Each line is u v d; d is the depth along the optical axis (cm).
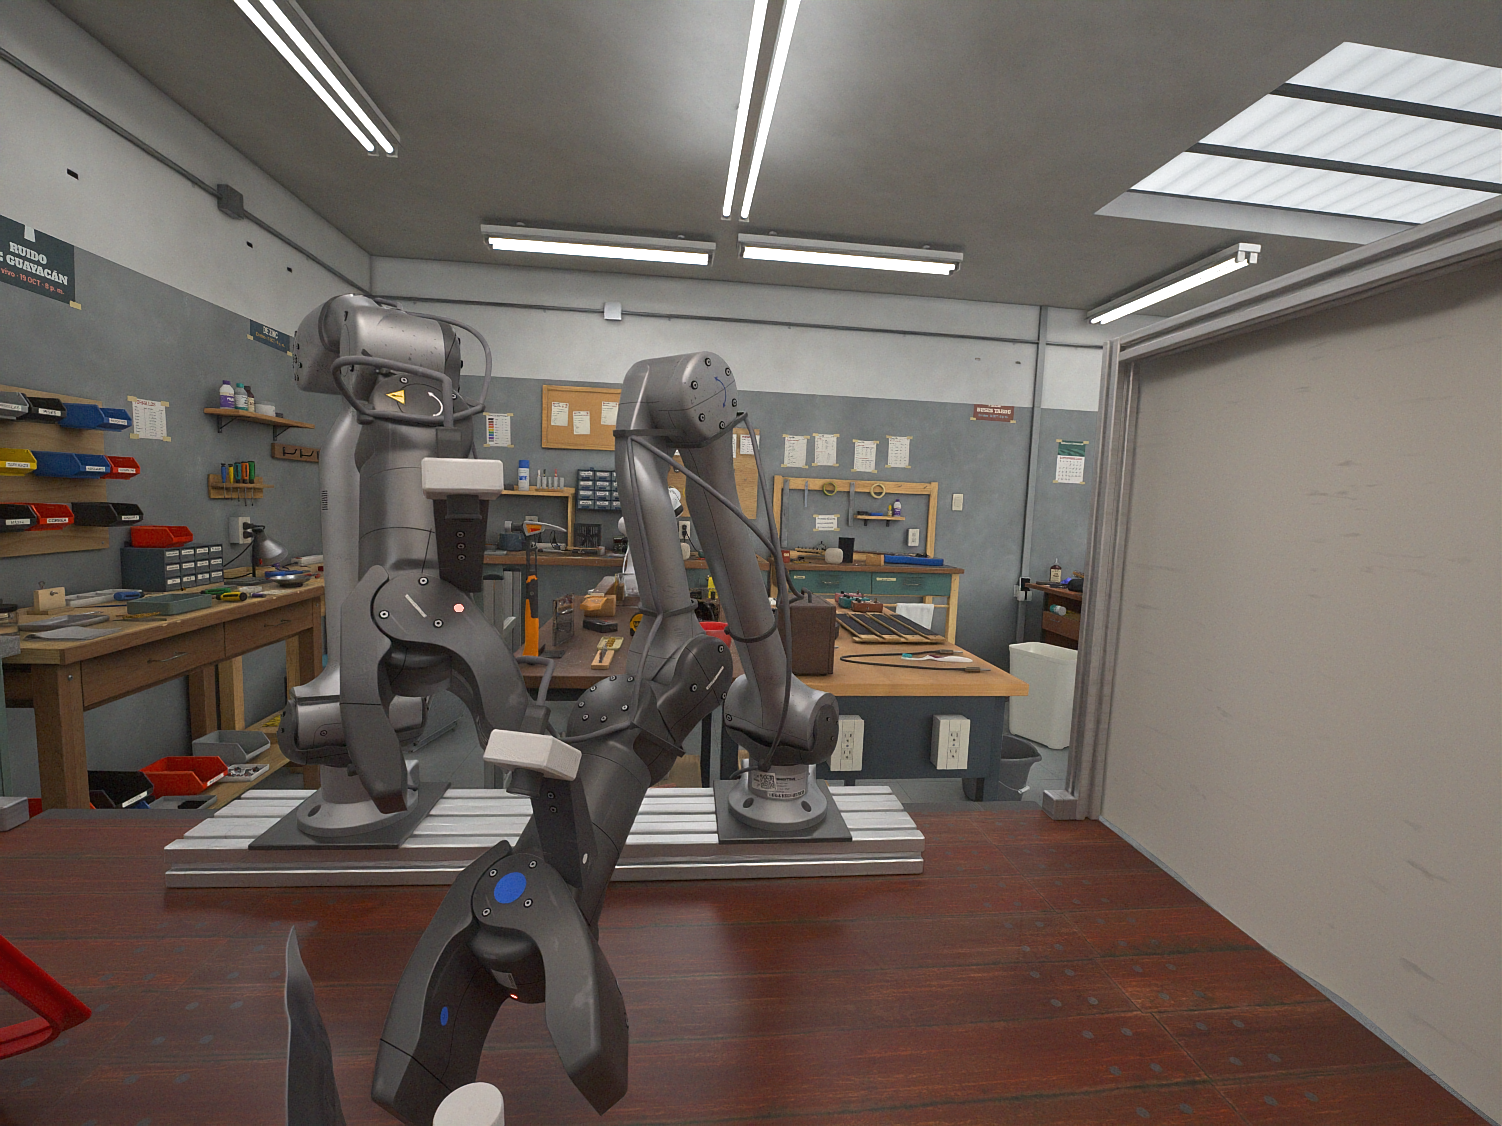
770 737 65.8
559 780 34.6
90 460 198.3
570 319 412.9
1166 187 307.5
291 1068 16.4
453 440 31.7
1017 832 74.4
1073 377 454.5
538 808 35.6
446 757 301.1
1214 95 214.5
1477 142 257.1
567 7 187.3
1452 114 234.0
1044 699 342.7
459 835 62.3
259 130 257.4
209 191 256.5
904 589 407.3
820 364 433.6
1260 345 57.9
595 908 38.9
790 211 316.3
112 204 213.9
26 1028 37.8
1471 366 42.1
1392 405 47.2
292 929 21.5
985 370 446.9
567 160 275.0
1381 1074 42.6
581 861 36.3
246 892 57.8
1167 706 68.9
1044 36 191.5
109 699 165.1
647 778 46.0
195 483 256.8
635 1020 45.5
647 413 49.4
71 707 152.1
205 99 236.9
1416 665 45.2
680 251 353.0
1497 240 37.8
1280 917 54.2
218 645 202.4
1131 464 74.0
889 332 435.0
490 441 414.6
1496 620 40.3
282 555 274.6
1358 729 49.1
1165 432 70.2
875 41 196.9
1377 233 323.0
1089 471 462.8
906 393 442.2
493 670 36.2
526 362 412.4
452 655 36.3
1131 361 73.0
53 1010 34.6
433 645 35.7
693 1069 41.7
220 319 267.9
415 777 69.8
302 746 58.4
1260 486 57.5
